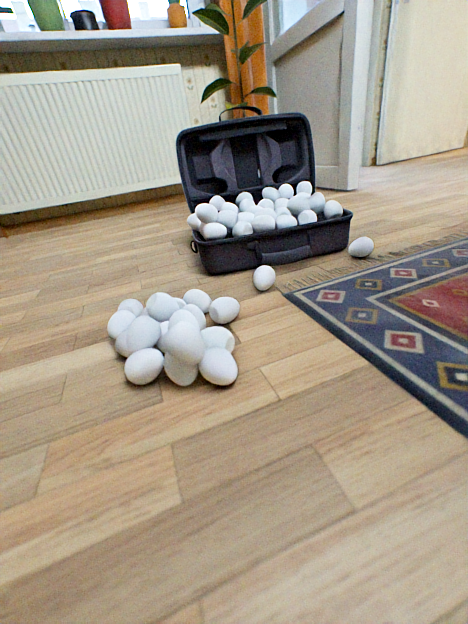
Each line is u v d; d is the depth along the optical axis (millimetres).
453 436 292
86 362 495
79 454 335
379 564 215
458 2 2015
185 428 347
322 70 1456
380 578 208
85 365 488
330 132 1523
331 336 464
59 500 291
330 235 749
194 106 1833
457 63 2196
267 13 1717
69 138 1598
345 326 474
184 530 252
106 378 450
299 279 667
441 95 2259
